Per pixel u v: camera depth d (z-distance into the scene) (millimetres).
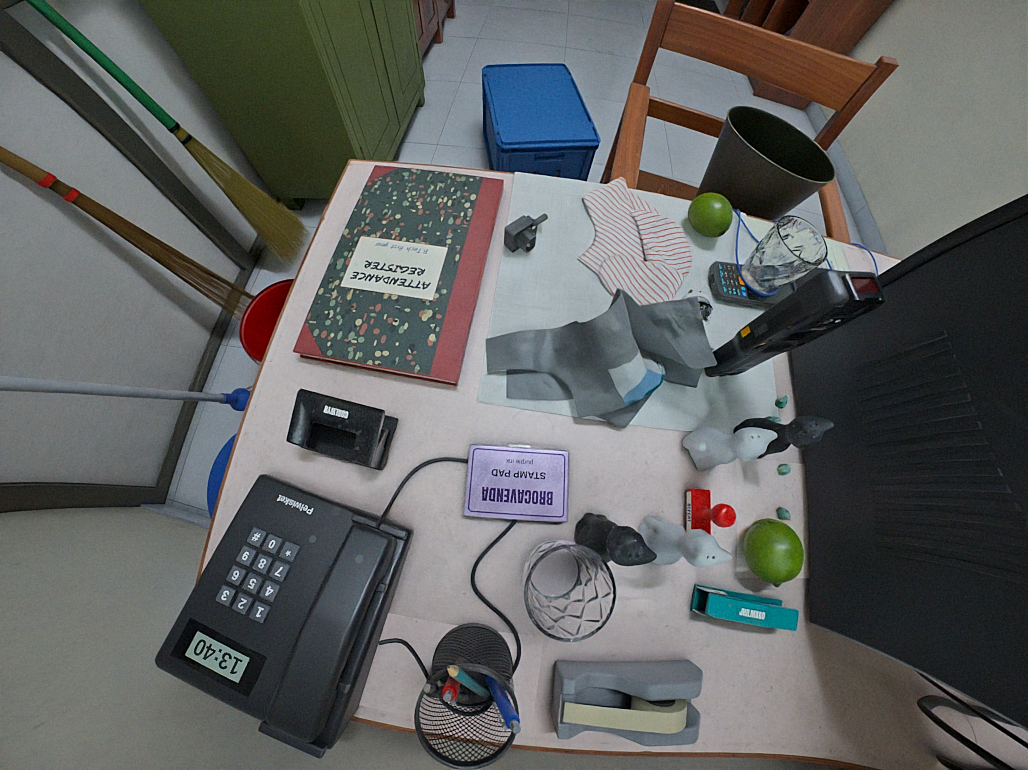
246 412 400
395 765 267
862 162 1505
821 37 1518
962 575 203
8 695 257
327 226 496
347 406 347
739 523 366
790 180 588
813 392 383
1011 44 1031
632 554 261
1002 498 191
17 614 344
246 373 1205
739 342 343
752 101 1894
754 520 367
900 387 269
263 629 275
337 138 1082
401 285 439
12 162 554
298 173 1244
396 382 416
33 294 633
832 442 343
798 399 407
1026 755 289
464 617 333
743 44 625
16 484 633
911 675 305
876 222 1432
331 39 845
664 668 297
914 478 244
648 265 464
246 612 279
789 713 294
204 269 984
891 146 1341
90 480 799
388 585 313
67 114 634
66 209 665
